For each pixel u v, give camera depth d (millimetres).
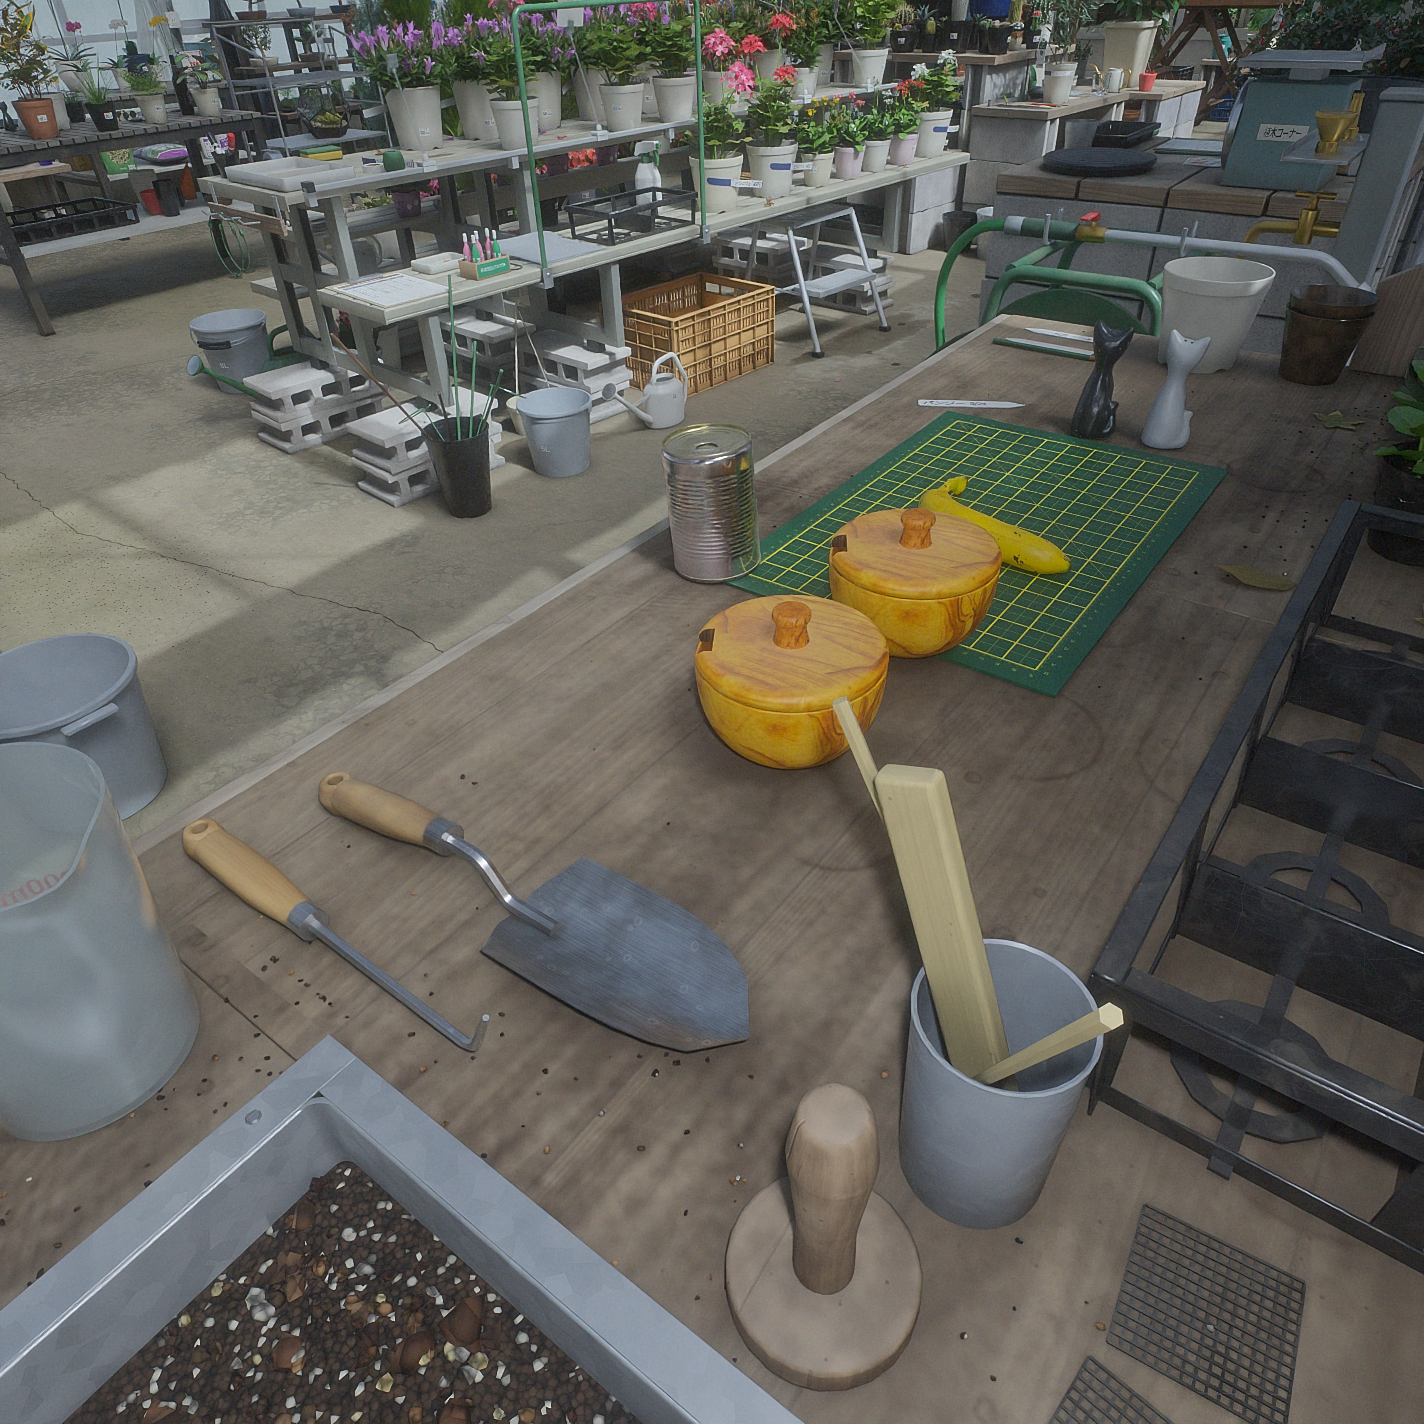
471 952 531
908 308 4214
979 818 601
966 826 595
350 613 2365
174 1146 448
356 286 2702
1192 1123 442
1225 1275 390
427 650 2227
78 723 1637
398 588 2453
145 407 3543
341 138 5068
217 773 1907
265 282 3689
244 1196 449
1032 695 696
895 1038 481
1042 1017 404
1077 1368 368
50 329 4292
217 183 2796
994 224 1727
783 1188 406
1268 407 1106
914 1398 362
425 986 515
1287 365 1162
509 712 701
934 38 4917
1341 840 571
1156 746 649
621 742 670
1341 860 564
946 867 343
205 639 2293
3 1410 382
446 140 3320
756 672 586
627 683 724
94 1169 441
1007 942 395
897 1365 370
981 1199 392
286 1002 509
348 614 2362
